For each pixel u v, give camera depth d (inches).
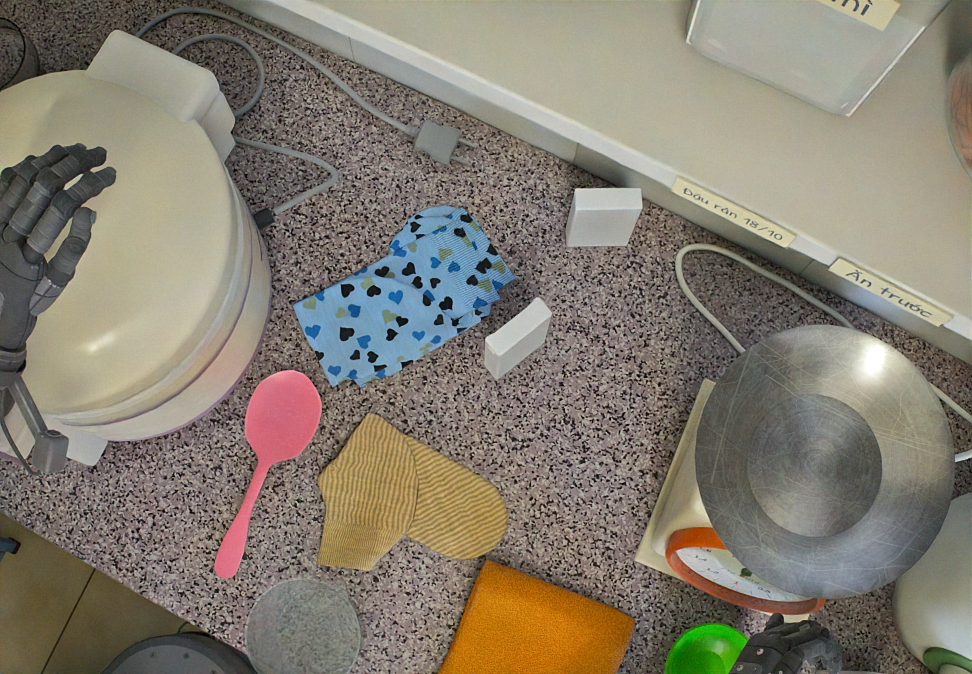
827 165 18.95
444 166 44.55
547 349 43.04
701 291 43.59
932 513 33.24
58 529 41.39
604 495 41.90
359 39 19.97
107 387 32.71
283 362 42.84
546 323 39.66
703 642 40.42
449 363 42.89
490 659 40.00
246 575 41.14
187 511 41.61
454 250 43.47
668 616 40.98
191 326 33.26
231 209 34.30
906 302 18.85
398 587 41.12
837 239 18.67
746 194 18.81
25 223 26.90
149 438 40.43
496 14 19.47
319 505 41.72
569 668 39.91
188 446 42.12
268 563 41.24
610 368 42.91
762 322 43.35
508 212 44.17
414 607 40.97
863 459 34.85
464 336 43.12
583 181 44.48
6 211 27.15
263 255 39.92
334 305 42.96
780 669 34.70
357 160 44.58
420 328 42.55
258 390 42.28
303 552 41.34
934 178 18.93
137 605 73.03
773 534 33.83
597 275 43.67
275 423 42.21
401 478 41.64
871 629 40.90
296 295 43.39
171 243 32.79
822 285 43.69
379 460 41.73
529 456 42.18
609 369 42.90
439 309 42.56
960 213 18.80
